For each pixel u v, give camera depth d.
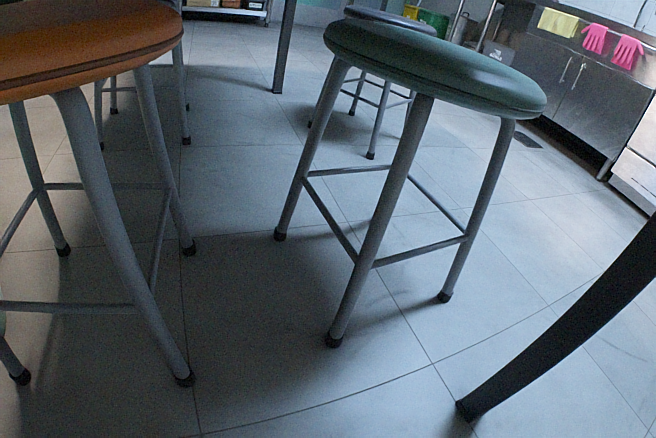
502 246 0.873
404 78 0.304
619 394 0.515
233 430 0.369
